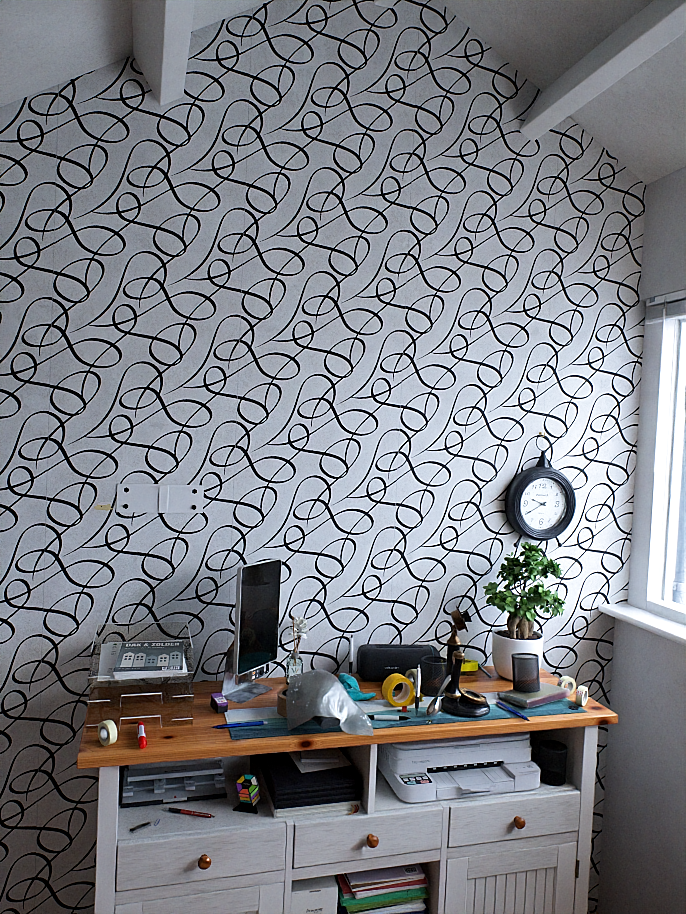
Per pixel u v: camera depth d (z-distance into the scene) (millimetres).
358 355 2194
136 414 2018
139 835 1660
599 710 1988
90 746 1625
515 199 2317
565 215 2372
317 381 2161
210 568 2098
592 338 2425
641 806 2343
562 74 2216
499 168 2296
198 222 2040
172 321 2033
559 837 1959
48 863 2011
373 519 2234
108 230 1973
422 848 1837
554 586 2431
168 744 1654
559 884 1964
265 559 2143
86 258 1960
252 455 2117
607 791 2513
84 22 1705
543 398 2383
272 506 2141
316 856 1757
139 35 1812
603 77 1922
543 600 2148
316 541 2185
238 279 2079
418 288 2238
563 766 2033
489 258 2302
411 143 2208
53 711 1994
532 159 2328
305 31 2099
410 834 1826
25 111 1900
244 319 2090
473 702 1922
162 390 2035
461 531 2322
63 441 1967
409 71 2195
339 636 2222
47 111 1915
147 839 1649
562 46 2109
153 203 2003
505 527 2366
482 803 1882
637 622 2282
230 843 1694
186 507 2066
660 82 2035
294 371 2140
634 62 1823
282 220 2107
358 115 2157
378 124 2176
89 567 2002
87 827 2036
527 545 2205
